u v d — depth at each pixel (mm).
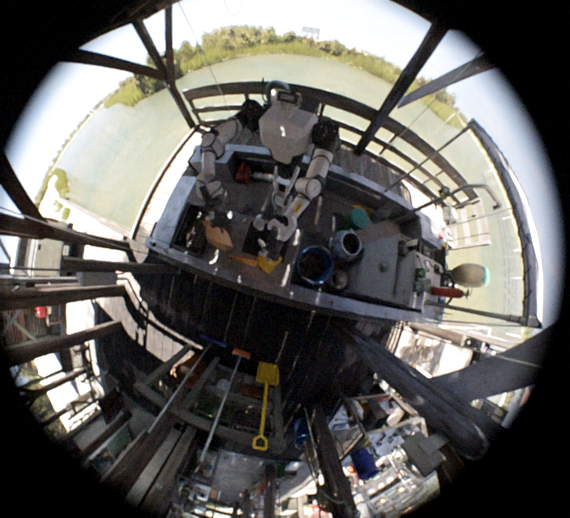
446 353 1348
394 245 881
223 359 1488
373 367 640
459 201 1440
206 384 974
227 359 1490
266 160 1512
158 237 1275
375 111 1113
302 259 1513
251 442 466
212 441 1129
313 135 411
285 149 499
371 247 1216
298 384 1430
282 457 1063
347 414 975
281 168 726
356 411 890
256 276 865
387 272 901
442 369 1276
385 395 1051
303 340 1541
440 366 1302
